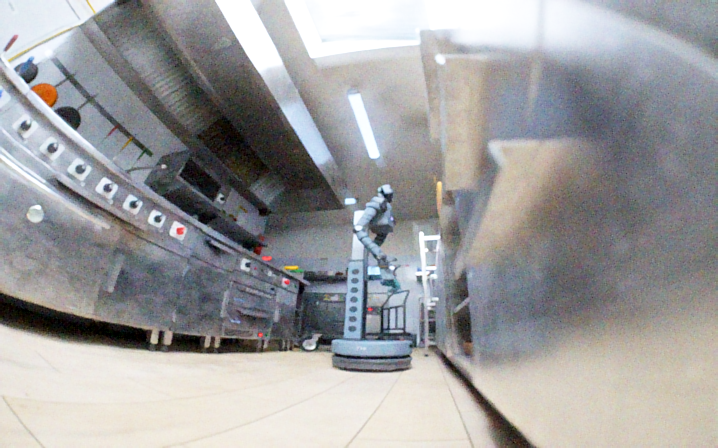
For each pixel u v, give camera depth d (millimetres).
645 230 70
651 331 55
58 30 683
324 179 2704
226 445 224
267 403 513
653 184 64
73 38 844
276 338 1987
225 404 444
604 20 52
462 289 1121
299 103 2168
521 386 167
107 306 758
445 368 1255
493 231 289
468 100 321
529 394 145
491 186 177
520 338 198
